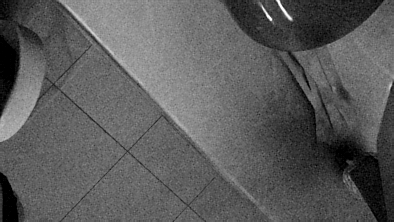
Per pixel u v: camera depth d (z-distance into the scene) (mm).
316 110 520
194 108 468
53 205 1612
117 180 1675
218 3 443
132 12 415
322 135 537
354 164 561
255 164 519
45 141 1532
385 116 107
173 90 453
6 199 791
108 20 409
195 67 455
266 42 369
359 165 541
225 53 462
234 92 480
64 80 1494
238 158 508
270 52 481
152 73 440
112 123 1600
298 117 521
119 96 1580
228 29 456
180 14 432
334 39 385
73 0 393
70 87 1508
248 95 488
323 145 548
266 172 528
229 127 491
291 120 519
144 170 1703
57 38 1446
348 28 383
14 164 1517
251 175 521
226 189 1870
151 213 1772
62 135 1547
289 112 514
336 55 515
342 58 519
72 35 1460
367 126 565
